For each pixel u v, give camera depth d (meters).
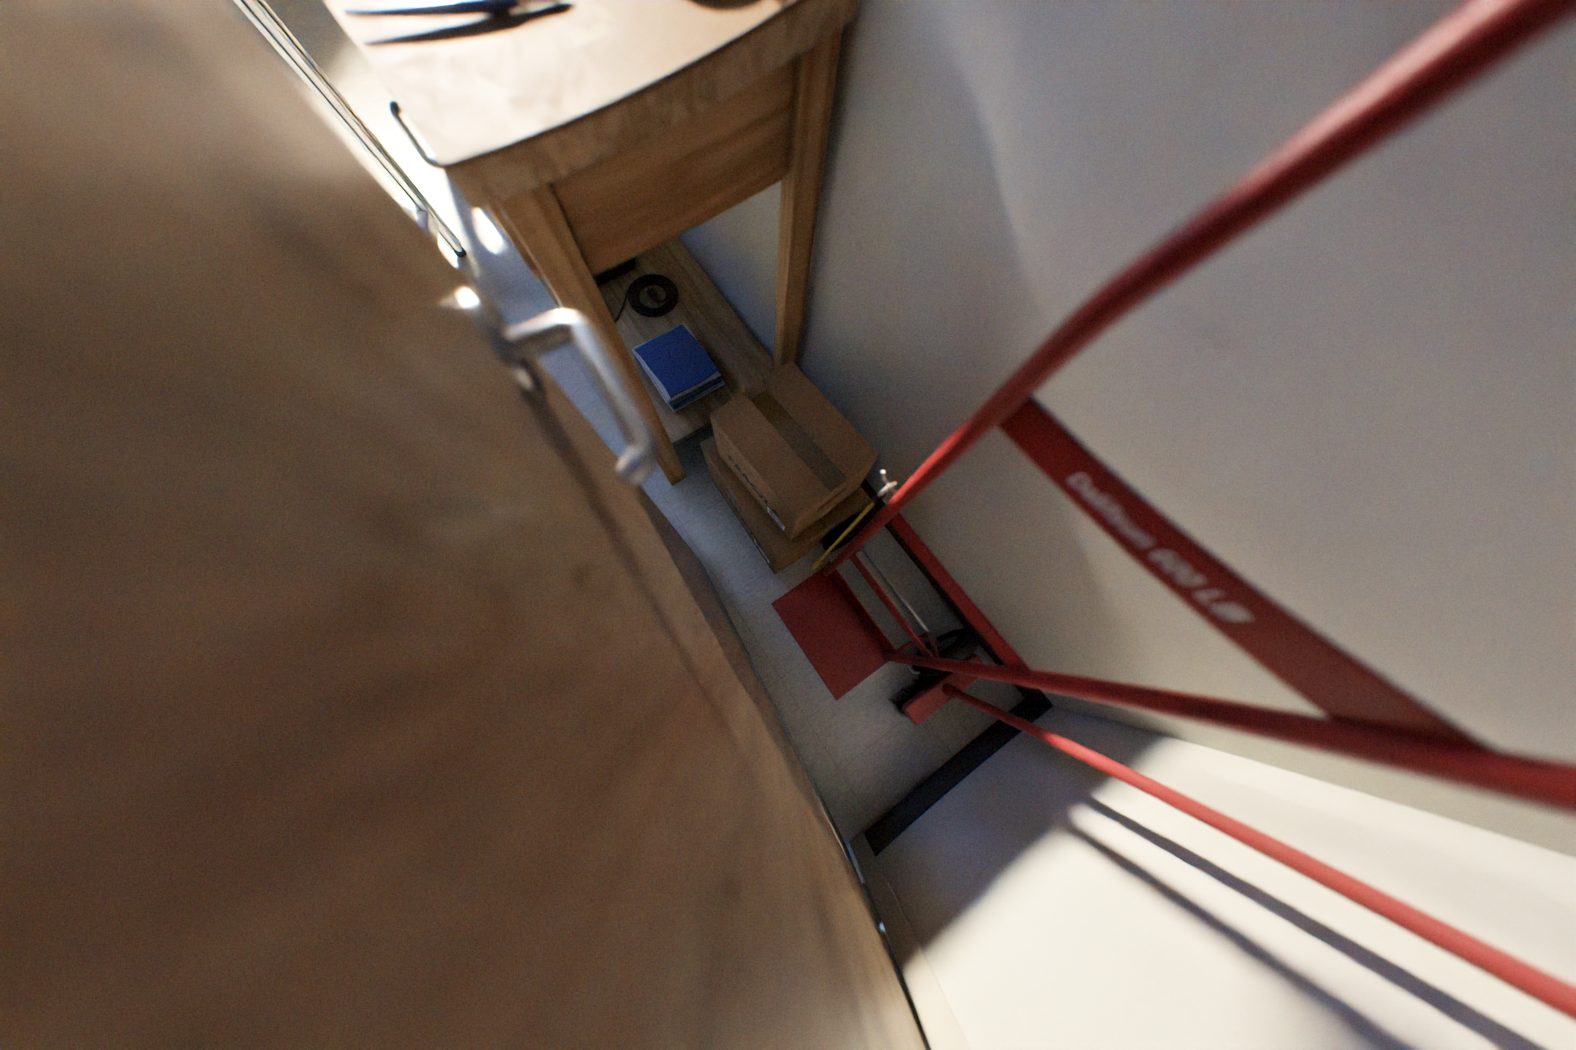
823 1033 0.197
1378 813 0.584
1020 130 0.472
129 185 0.087
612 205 0.561
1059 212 0.474
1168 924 0.569
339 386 0.097
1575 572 0.393
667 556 0.488
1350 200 0.357
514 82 0.462
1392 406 0.390
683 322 1.284
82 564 0.051
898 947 0.722
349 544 0.075
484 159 0.443
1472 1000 0.461
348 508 0.080
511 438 0.179
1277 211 0.210
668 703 0.196
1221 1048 0.484
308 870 0.052
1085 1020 0.540
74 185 0.079
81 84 0.095
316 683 0.060
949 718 1.125
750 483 0.955
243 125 0.136
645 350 1.180
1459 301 0.352
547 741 0.096
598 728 0.121
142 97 0.107
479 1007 0.062
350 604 0.070
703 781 0.189
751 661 1.055
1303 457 0.437
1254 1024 0.487
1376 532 0.437
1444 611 0.445
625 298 1.299
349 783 0.058
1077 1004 0.553
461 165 0.438
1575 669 0.425
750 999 0.139
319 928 0.051
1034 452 0.344
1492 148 0.325
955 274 0.605
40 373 0.059
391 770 0.063
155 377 0.067
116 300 0.071
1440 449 0.389
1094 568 0.689
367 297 0.134
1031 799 0.827
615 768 0.119
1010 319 0.572
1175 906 0.580
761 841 0.239
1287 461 0.445
